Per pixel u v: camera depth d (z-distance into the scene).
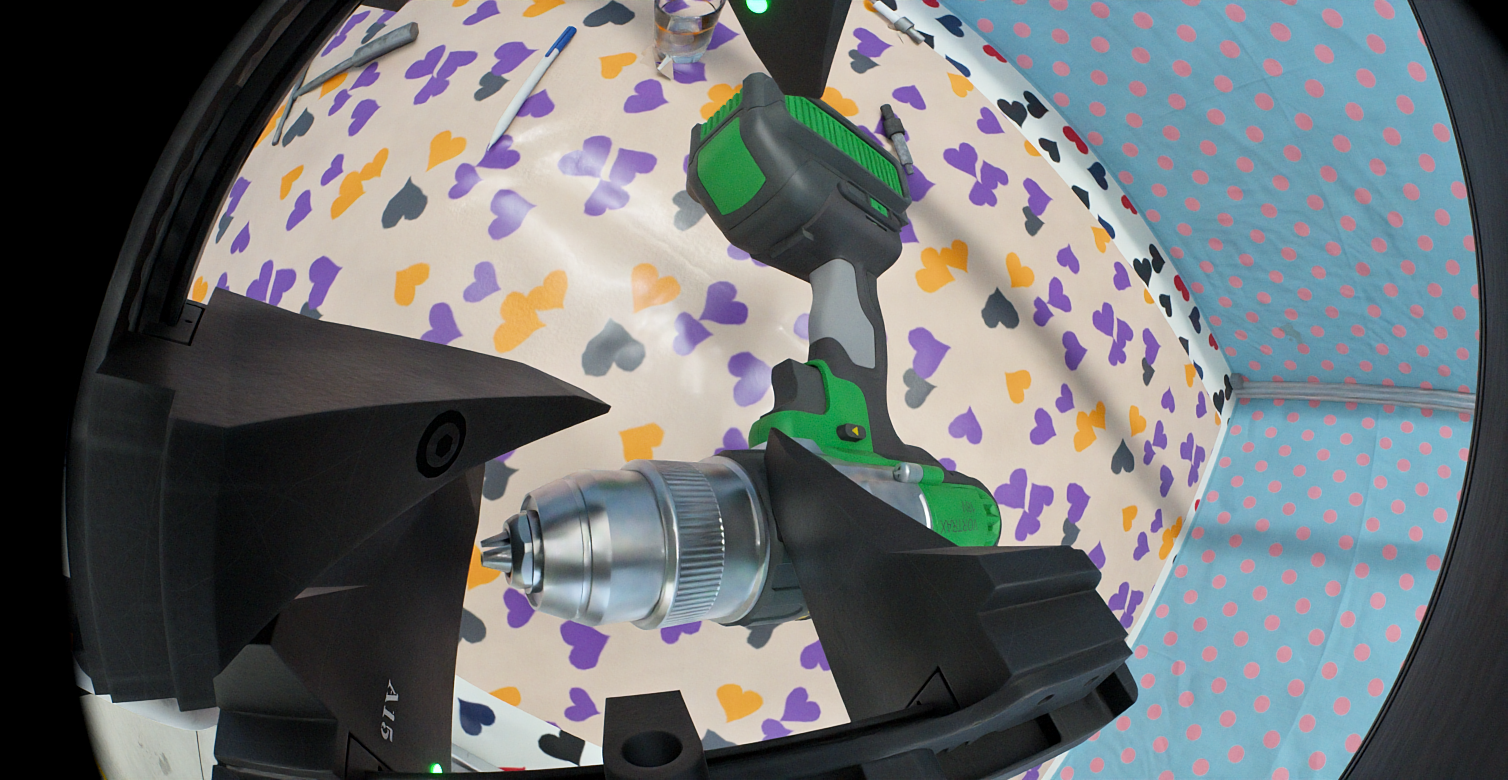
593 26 0.219
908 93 0.342
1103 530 0.520
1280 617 0.433
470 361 0.056
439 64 0.166
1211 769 0.413
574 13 0.206
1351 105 0.159
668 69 0.254
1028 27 0.316
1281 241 0.363
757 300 0.335
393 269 0.212
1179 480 0.575
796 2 0.054
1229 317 0.524
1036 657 0.066
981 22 0.336
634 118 0.262
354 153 0.157
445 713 0.069
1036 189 0.414
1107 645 0.074
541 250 0.261
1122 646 0.075
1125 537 0.541
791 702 0.401
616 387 0.306
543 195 0.251
